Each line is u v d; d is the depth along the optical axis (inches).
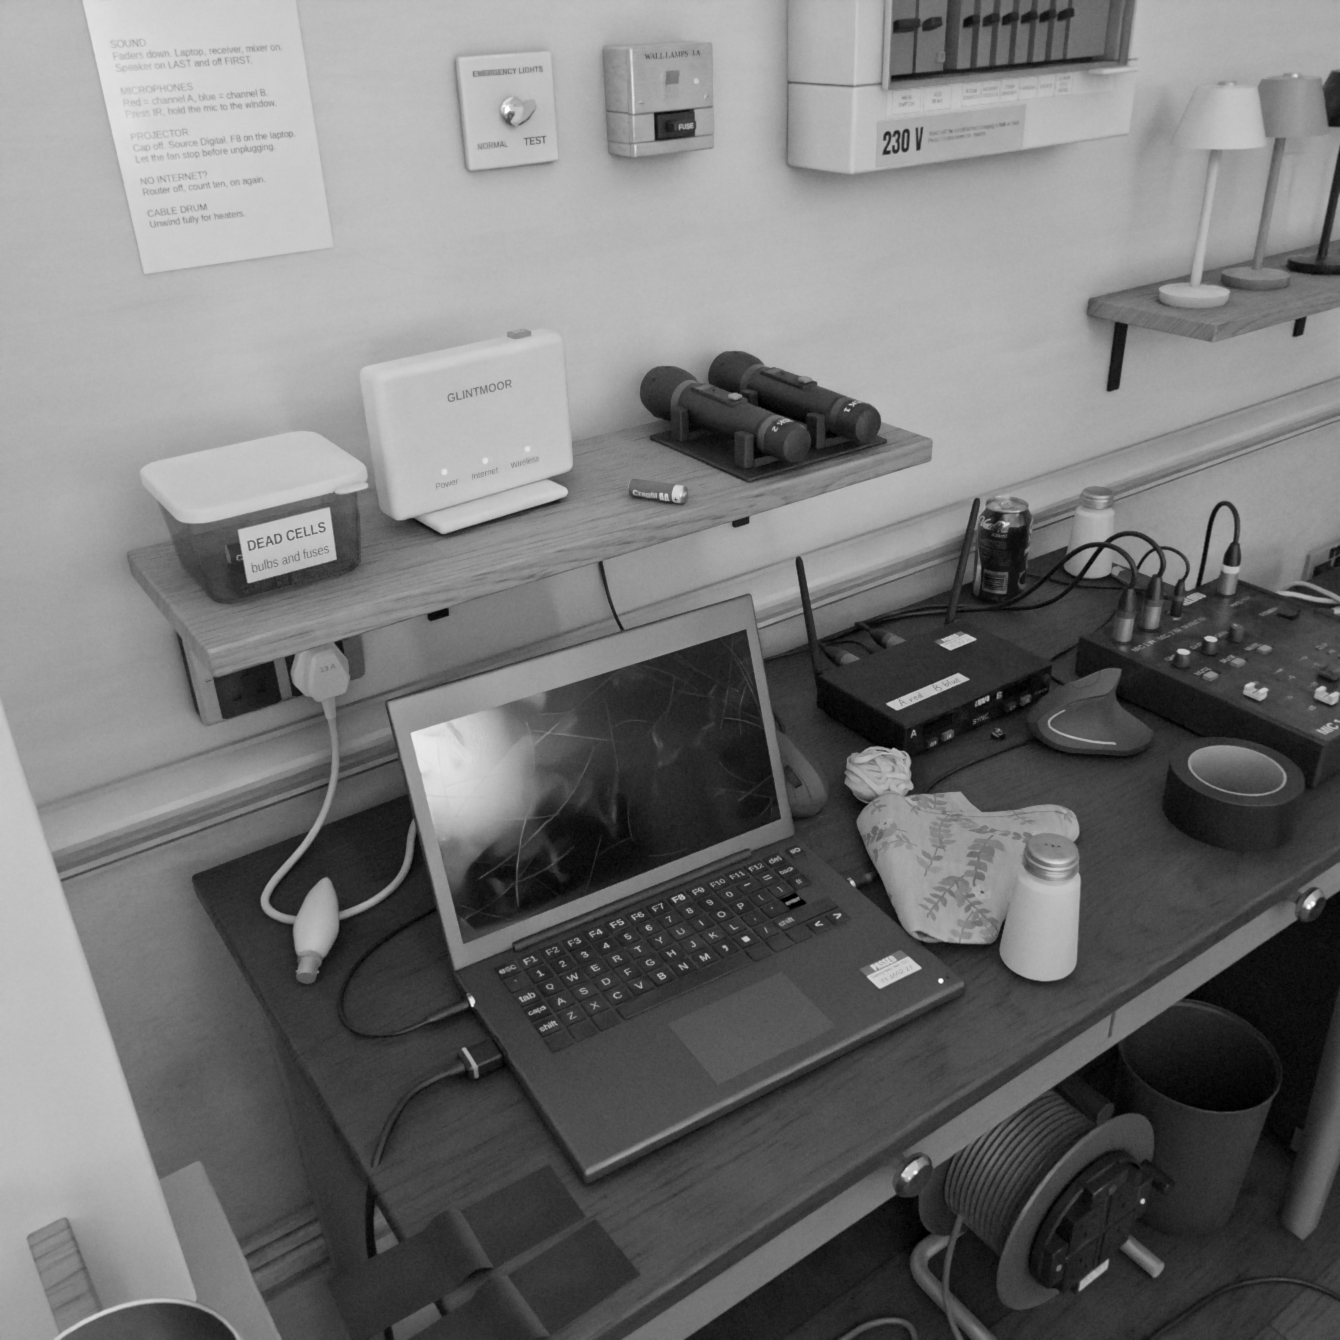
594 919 39.75
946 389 58.37
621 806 40.00
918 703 48.81
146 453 38.95
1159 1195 62.67
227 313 38.77
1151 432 68.93
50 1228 22.98
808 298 51.66
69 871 41.81
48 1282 22.70
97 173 35.35
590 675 39.04
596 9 41.89
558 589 49.92
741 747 41.93
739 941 38.65
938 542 59.99
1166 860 42.44
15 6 32.85
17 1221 22.62
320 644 34.25
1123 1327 59.47
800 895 40.55
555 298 45.03
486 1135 33.24
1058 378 62.69
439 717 36.85
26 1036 21.37
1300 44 63.77
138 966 45.47
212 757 43.80
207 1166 50.65
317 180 38.79
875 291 53.61
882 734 48.61
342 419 42.16
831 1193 31.89
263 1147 51.94
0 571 37.80
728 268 48.83
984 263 56.72
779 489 41.80
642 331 47.65
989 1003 36.87
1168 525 73.36
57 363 36.58
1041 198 57.25
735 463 42.80
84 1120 22.63
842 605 59.82
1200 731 48.83
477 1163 32.46
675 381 45.72
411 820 45.90
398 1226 30.95
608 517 39.59
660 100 42.60
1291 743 45.69
